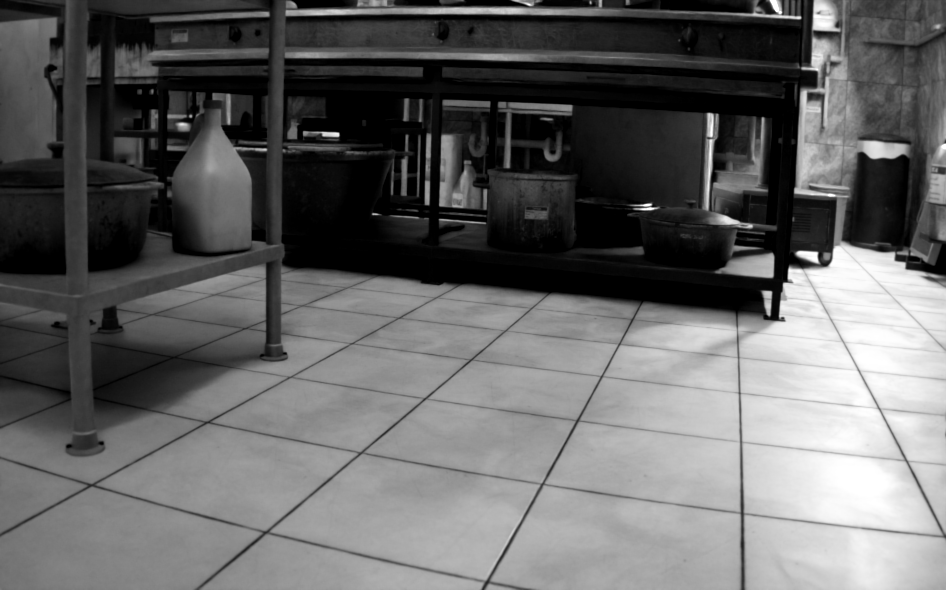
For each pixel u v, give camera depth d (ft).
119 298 4.717
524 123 18.604
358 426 5.256
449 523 4.023
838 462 4.902
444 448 4.972
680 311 9.105
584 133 12.069
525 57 9.128
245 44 10.327
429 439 5.103
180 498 4.081
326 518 3.998
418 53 9.491
